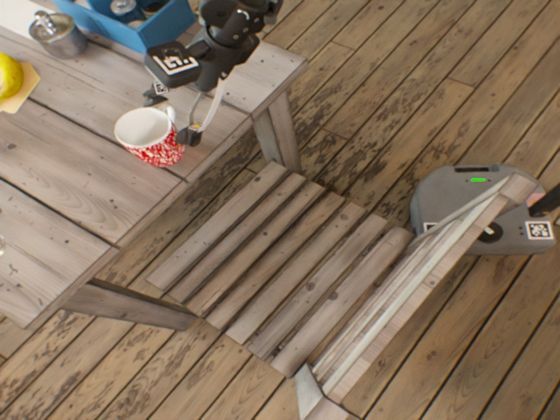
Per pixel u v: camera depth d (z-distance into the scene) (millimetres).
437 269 524
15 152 810
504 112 1616
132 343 1398
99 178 772
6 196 774
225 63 561
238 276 983
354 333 660
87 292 809
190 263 1007
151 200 745
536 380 1254
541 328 1308
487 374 1271
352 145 1620
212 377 1334
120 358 1383
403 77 1722
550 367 1264
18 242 735
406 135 1615
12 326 1456
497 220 1289
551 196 1159
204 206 1571
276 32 1875
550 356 1275
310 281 965
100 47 899
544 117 1593
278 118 973
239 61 596
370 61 1768
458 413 1238
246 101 811
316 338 915
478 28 1784
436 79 1703
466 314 1342
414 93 1687
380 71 1744
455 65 1724
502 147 1559
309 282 964
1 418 1344
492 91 1658
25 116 842
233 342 1369
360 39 1819
